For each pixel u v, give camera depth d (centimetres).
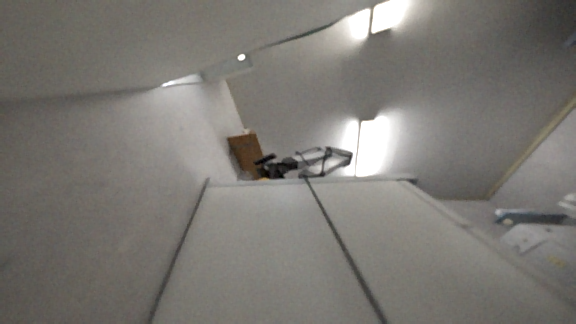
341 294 22.8
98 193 24.9
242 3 12.0
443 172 198.3
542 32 112.5
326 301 22.6
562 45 114.3
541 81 128.4
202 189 56.9
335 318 20.9
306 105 181.1
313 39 142.0
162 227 35.0
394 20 124.0
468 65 131.4
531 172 163.4
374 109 168.5
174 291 29.3
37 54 10.4
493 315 17.9
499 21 113.4
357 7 24.6
